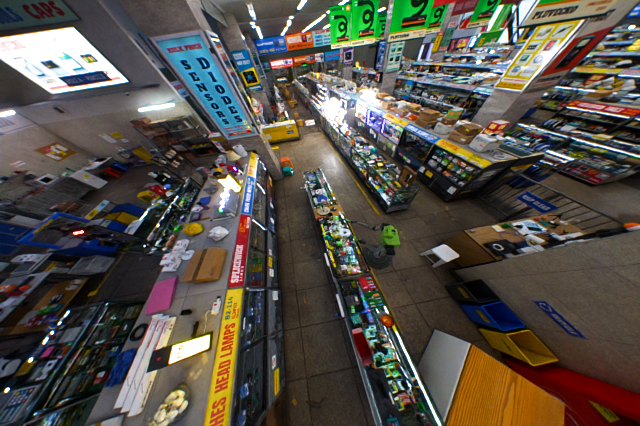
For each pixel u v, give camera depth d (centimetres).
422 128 387.3
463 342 162.2
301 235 351.6
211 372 121.1
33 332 243.2
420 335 213.7
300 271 294.3
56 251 314.2
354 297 177.7
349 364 201.8
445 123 336.3
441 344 186.2
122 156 652.8
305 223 374.8
